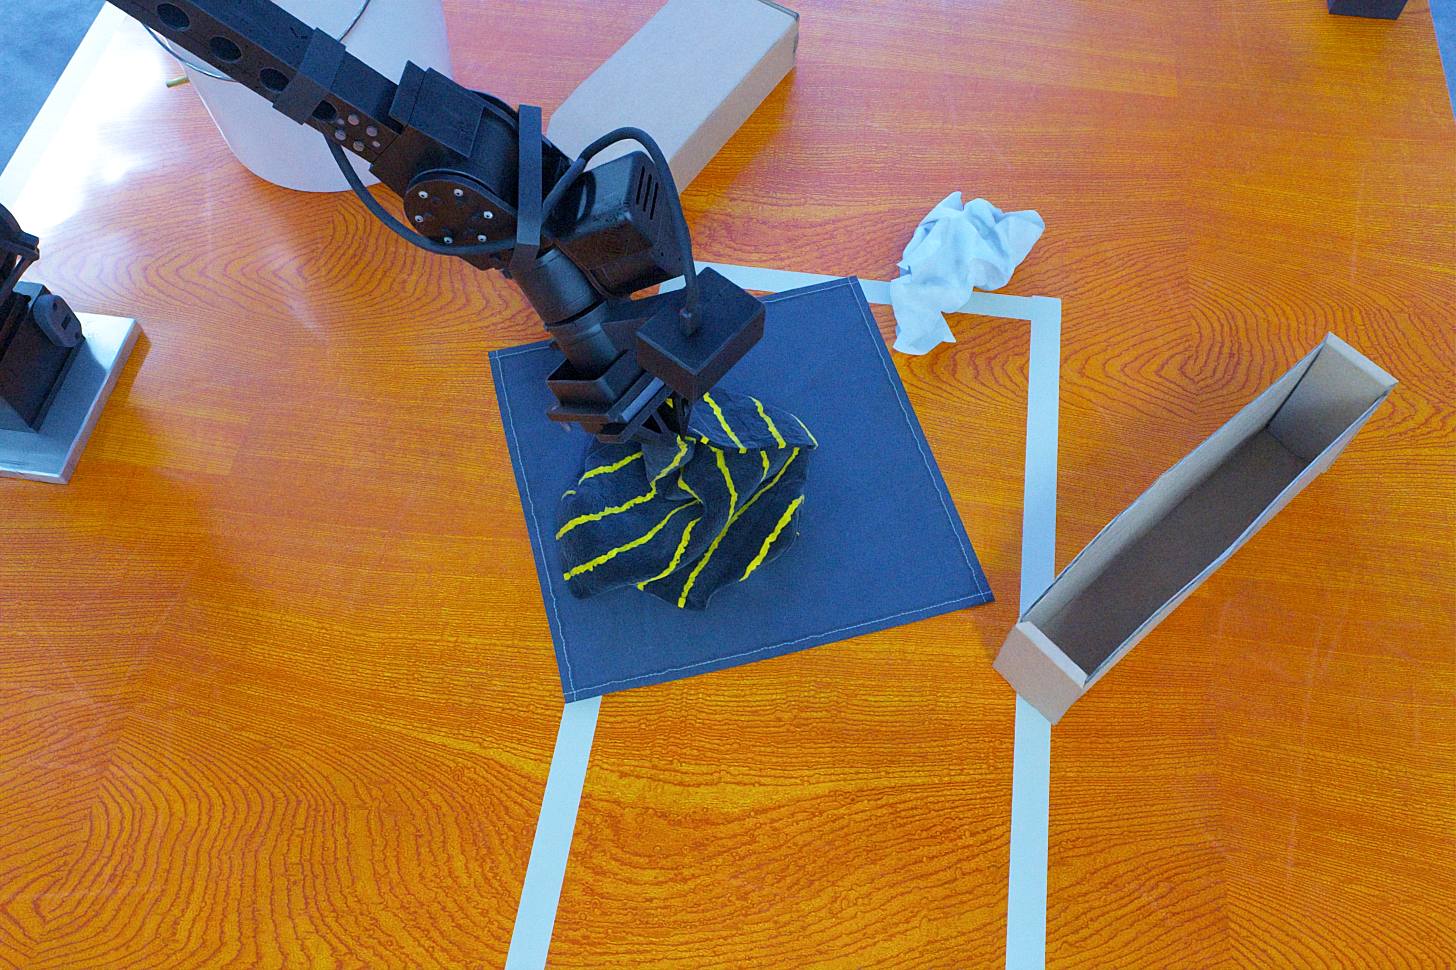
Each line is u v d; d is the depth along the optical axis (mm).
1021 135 1119
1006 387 976
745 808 804
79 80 1149
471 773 814
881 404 966
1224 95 1147
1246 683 851
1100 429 957
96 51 1170
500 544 901
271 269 1032
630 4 1206
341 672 850
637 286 732
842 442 947
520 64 1161
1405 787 815
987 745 827
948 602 879
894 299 976
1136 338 1002
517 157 706
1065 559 899
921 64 1166
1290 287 1031
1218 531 908
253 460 936
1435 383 982
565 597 878
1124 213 1072
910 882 781
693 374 674
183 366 980
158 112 1125
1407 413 967
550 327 768
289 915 768
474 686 845
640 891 777
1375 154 1110
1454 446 952
